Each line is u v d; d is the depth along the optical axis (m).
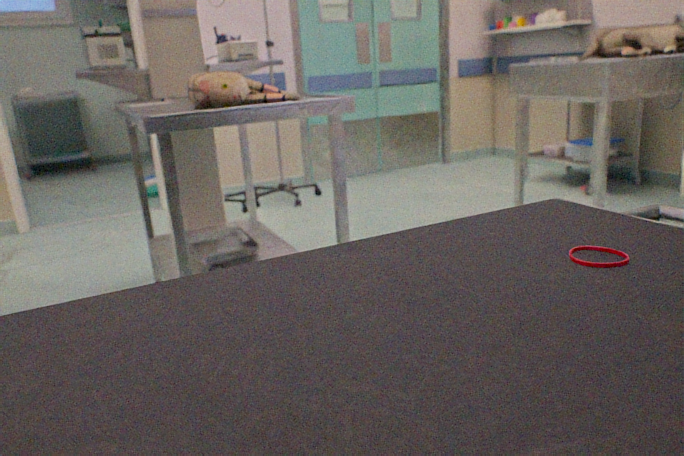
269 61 2.610
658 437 0.230
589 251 0.444
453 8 4.752
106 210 4.201
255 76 4.135
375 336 0.330
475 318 0.344
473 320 0.342
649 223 0.503
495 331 0.327
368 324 0.346
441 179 4.471
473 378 0.281
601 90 2.346
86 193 4.893
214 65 2.507
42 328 0.373
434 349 0.311
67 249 3.285
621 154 3.905
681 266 0.402
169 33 2.458
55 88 6.112
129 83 2.521
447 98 4.928
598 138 2.438
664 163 3.744
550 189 3.910
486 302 0.365
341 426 0.251
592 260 0.425
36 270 2.950
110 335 0.355
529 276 0.403
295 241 3.138
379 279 0.416
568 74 2.487
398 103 4.773
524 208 0.578
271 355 0.317
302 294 0.399
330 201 4.002
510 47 4.850
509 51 4.859
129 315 0.384
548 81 2.600
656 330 0.315
